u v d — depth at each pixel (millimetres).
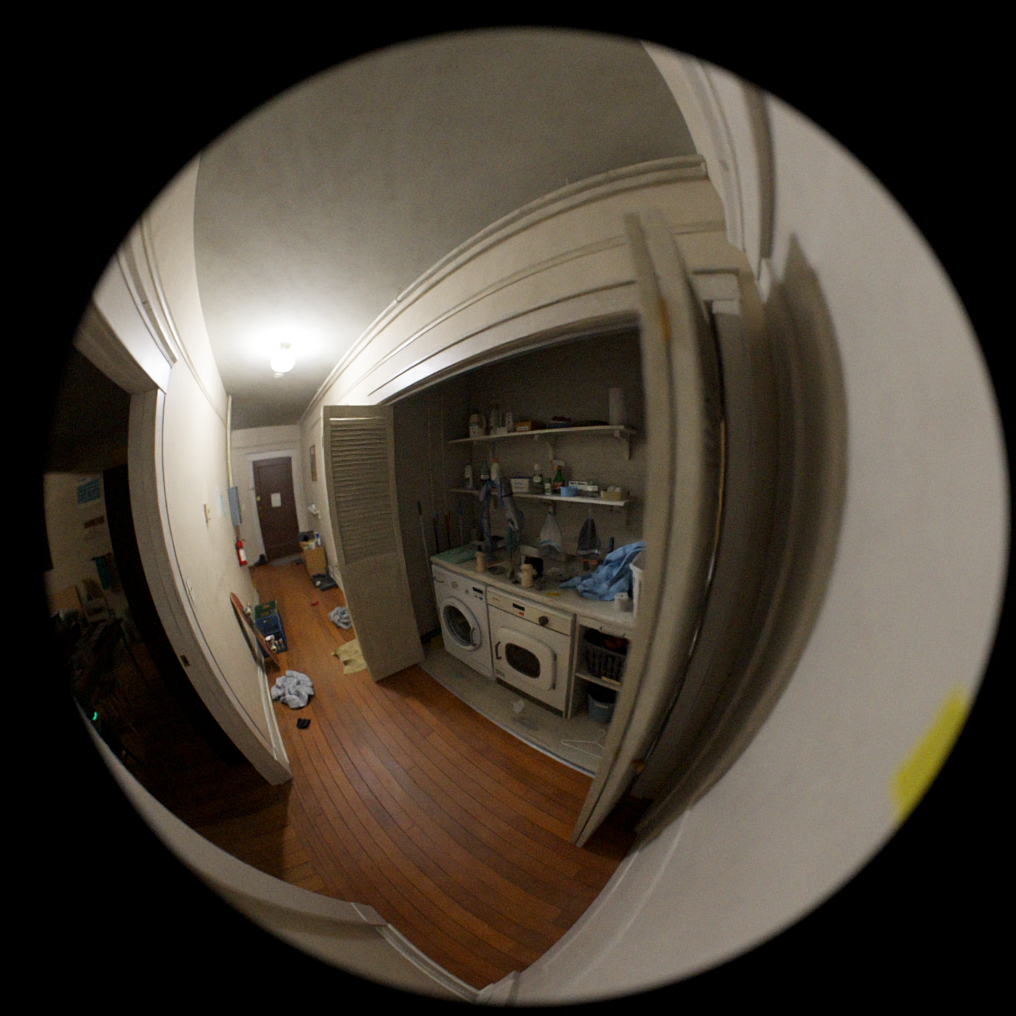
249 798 411
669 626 349
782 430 395
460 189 532
